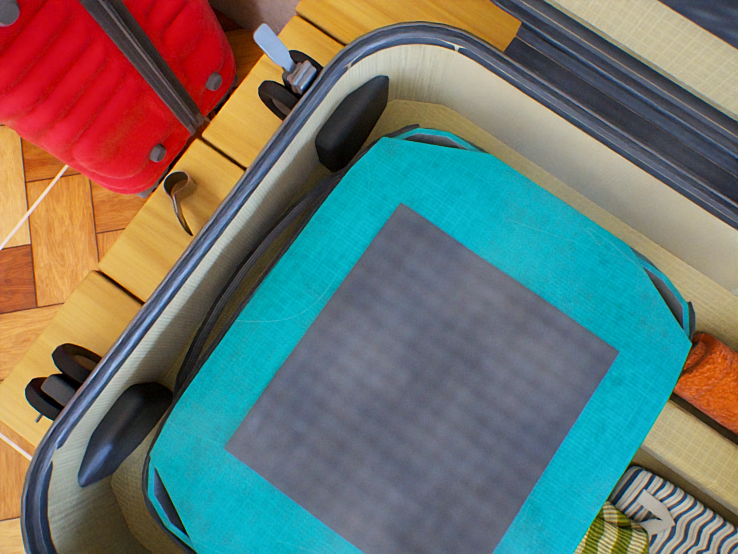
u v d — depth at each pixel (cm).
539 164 38.9
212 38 74.7
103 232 94.2
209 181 43.5
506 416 30.2
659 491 37.9
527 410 30.3
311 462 30.0
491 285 31.2
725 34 25.2
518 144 38.3
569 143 34.2
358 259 31.5
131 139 72.7
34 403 35.6
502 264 31.5
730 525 37.8
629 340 30.9
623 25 28.3
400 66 35.4
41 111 57.1
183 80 74.0
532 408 30.3
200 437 30.3
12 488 88.8
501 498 29.7
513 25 45.1
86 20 54.4
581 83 31.2
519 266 31.5
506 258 31.6
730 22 24.6
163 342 34.1
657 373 30.8
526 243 31.7
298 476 29.9
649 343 30.9
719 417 37.6
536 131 35.4
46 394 35.9
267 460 30.0
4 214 94.7
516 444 30.1
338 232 31.7
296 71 31.2
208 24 72.0
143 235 43.0
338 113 35.4
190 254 30.1
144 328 30.2
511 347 30.7
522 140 37.5
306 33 45.1
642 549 36.1
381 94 37.0
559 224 32.0
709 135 29.2
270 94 38.5
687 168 30.5
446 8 45.3
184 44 69.4
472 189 32.1
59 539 29.9
